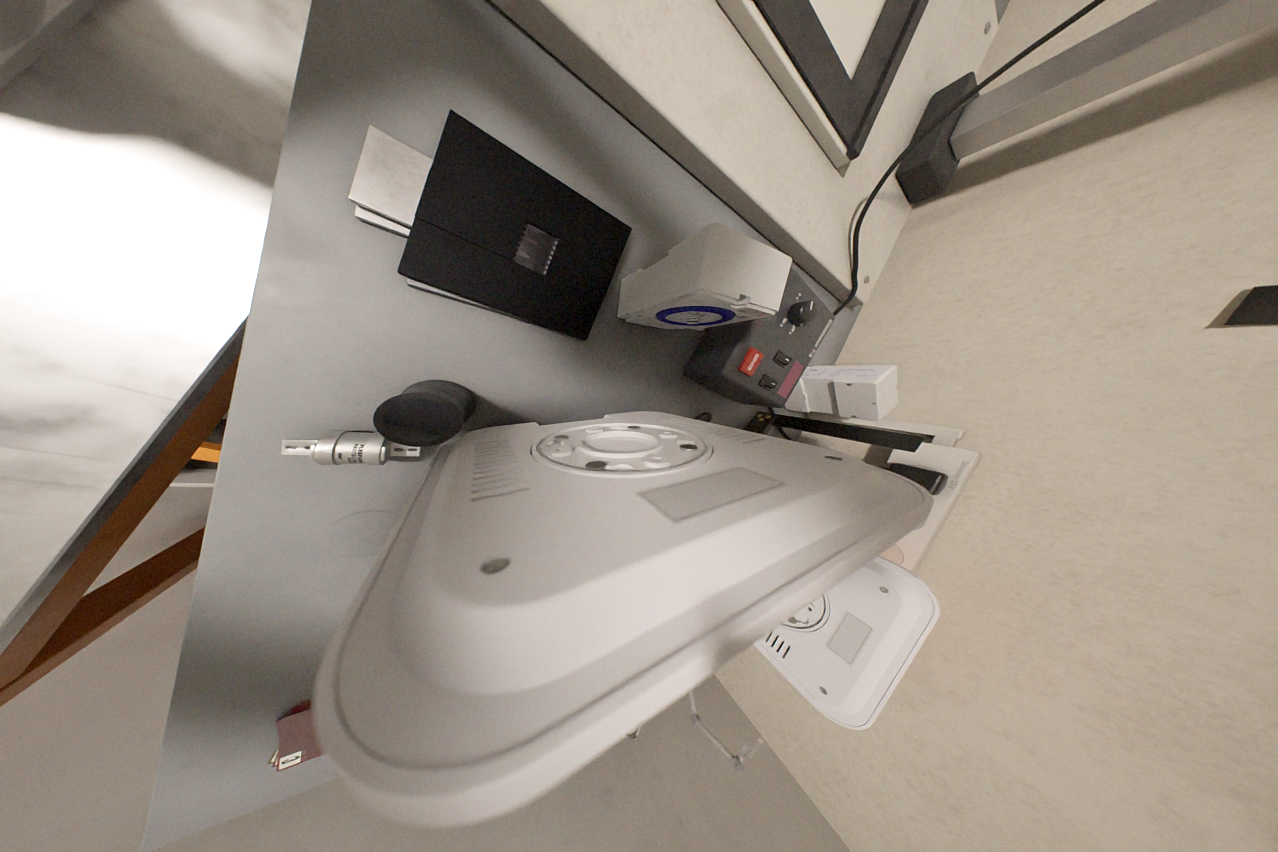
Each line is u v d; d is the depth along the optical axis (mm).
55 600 189
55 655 224
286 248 138
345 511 182
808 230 272
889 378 273
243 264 168
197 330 167
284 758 205
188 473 648
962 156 297
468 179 153
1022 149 307
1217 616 178
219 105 149
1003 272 295
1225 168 213
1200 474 193
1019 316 278
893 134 289
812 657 251
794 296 242
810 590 58
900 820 258
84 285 146
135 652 312
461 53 146
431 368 181
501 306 178
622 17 156
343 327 156
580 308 202
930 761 253
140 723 261
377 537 195
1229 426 189
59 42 126
